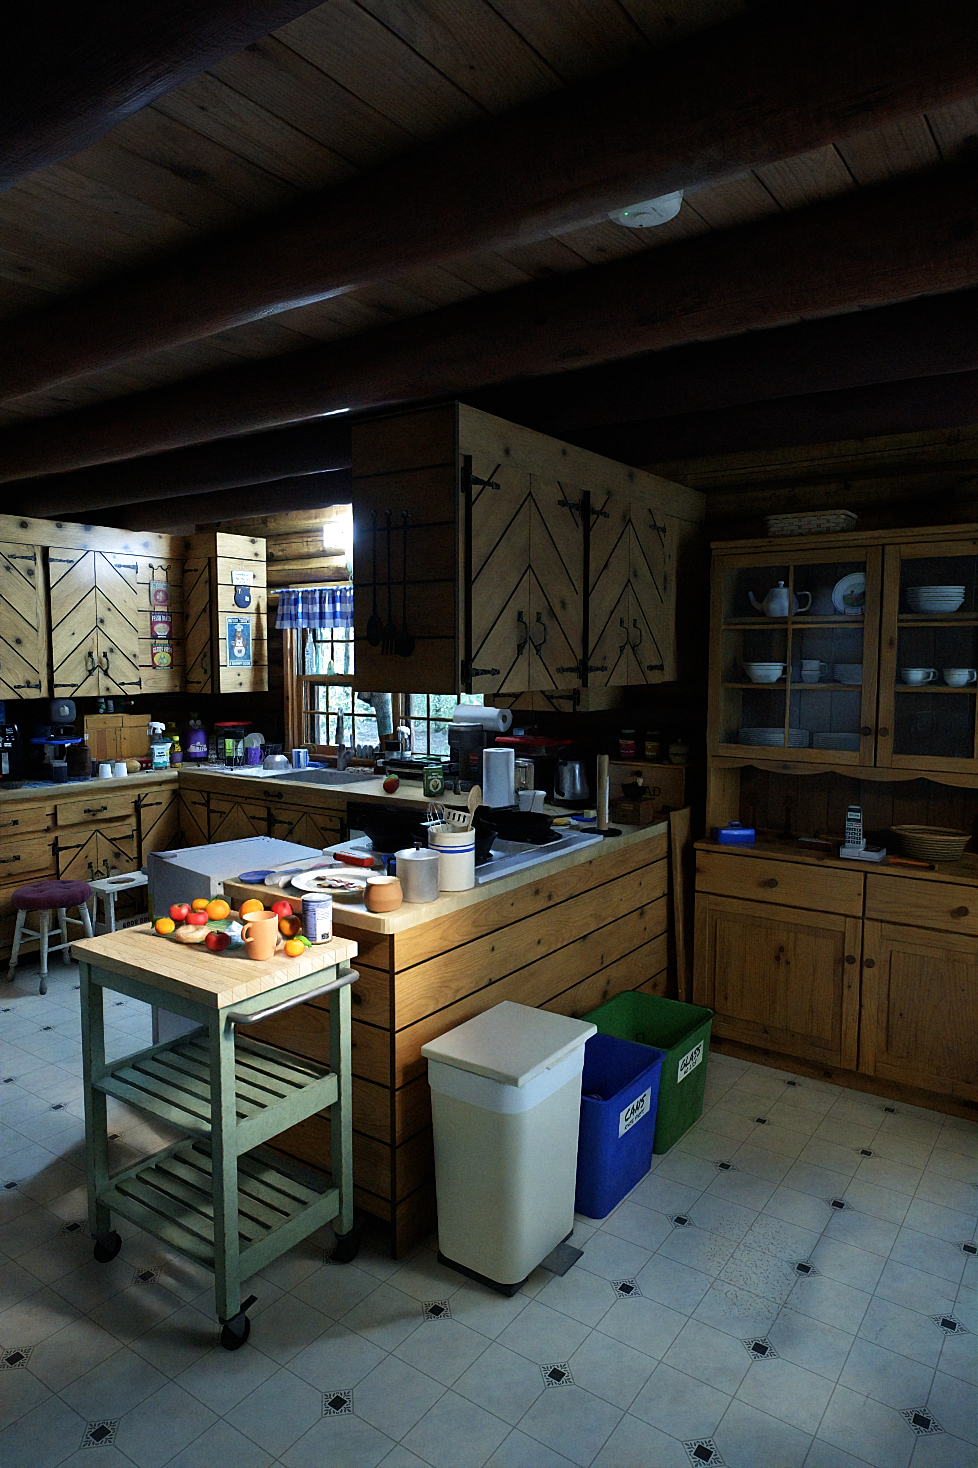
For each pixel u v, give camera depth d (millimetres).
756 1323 2146
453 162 1447
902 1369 2009
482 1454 1794
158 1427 1856
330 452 3294
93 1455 1791
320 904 2253
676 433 3152
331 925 2288
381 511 2615
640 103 1258
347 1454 1794
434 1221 2490
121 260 1957
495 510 2595
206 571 5247
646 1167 2750
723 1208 2591
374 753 4929
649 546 3416
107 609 4999
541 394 2760
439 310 2230
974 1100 3025
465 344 2181
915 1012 3115
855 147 1516
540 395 2762
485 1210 2229
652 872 3528
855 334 2234
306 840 4552
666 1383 1970
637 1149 2676
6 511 4637
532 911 2823
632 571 3313
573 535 2957
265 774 4883
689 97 1221
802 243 1709
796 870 3318
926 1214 2564
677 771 3756
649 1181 2723
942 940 3049
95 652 4955
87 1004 2265
